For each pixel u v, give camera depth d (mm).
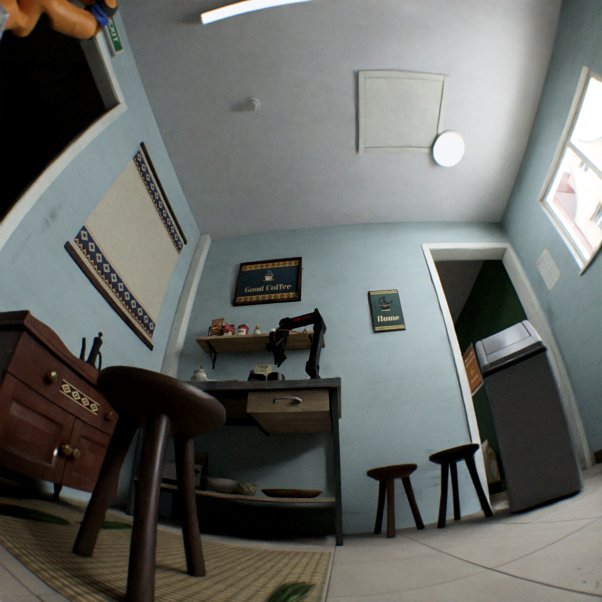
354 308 2245
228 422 1790
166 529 951
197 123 1936
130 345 1647
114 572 295
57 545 290
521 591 218
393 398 1817
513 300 2547
